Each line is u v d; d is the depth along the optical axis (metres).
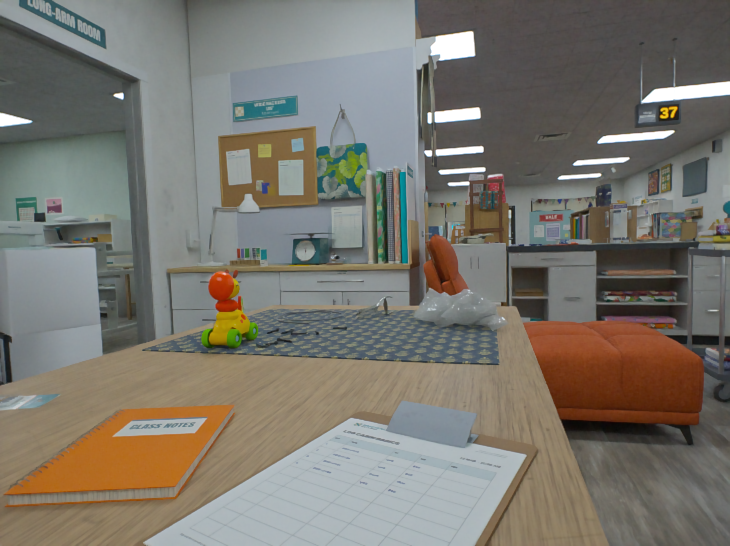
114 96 5.425
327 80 3.083
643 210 12.132
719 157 8.526
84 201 7.286
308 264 3.049
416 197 2.985
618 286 4.591
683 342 4.133
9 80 4.857
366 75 3.013
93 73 4.745
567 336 2.375
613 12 3.779
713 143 8.513
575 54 4.618
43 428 0.586
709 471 1.902
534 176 13.495
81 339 1.960
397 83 2.965
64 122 6.491
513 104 6.262
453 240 10.748
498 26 3.967
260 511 0.380
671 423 2.125
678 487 1.789
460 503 0.383
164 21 3.089
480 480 0.419
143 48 2.898
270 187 3.230
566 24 3.963
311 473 0.441
